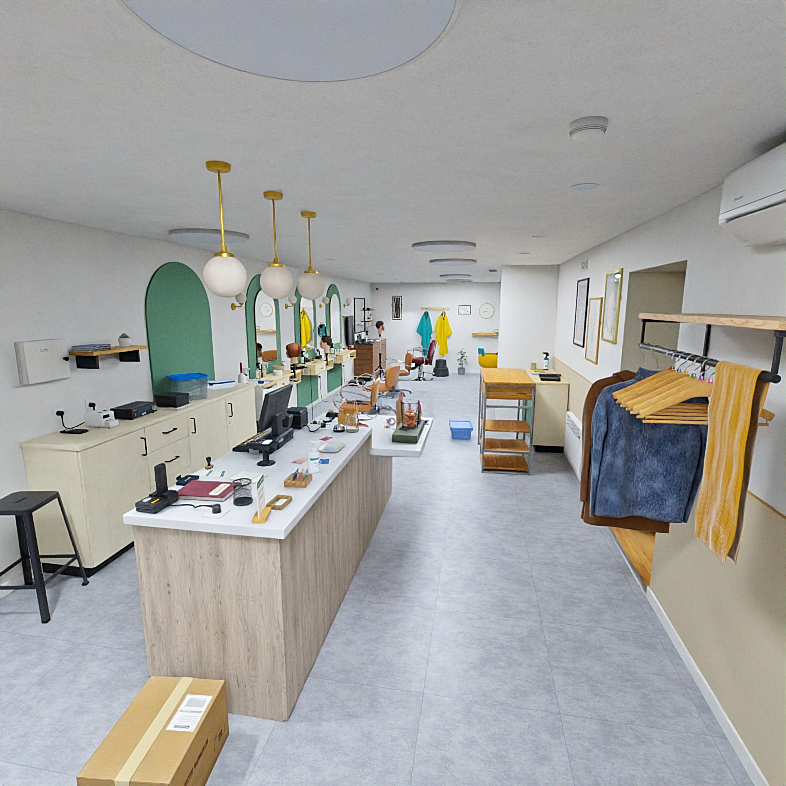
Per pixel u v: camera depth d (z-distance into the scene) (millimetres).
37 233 2916
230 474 2324
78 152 1682
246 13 816
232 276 1832
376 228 3351
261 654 1904
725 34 937
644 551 3305
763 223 1513
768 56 1019
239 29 864
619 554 3265
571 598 2774
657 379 1829
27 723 1939
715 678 2003
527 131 1465
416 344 11977
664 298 3342
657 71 1086
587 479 2300
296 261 5978
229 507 1947
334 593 2558
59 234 3069
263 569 1827
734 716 1853
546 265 6333
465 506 4033
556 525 3691
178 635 1961
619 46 981
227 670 1949
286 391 2816
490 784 1698
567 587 2882
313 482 2223
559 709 2013
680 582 2366
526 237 3779
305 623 2116
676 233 2564
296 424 3143
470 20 893
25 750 1822
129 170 1908
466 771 1745
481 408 5161
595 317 4226
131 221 3095
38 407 2964
